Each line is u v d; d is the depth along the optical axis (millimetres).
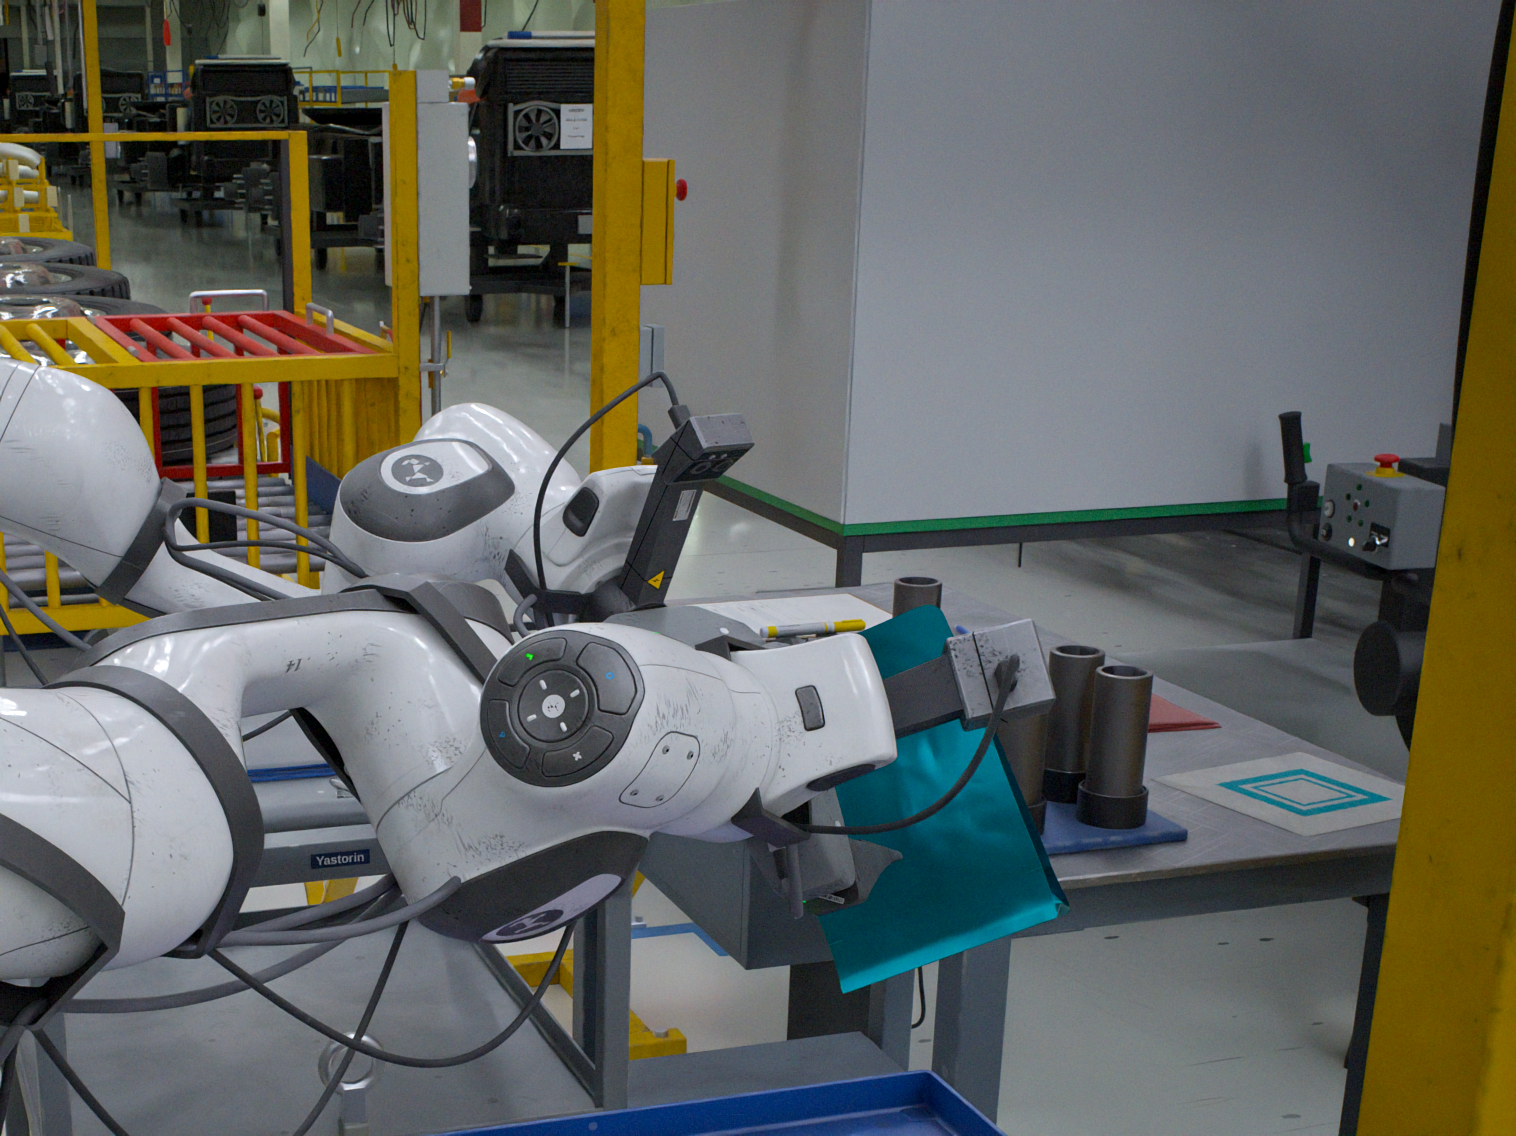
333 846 2204
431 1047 2613
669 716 935
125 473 1397
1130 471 4021
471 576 1423
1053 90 3749
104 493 1388
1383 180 3972
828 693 1027
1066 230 3837
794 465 4071
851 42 3687
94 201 10658
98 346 5263
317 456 6126
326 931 926
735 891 2751
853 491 3885
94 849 788
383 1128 2411
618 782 932
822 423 3937
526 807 949
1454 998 1910
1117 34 3748
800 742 1027
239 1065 2568
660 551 1355
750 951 2737
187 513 5080
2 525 1406
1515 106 1742
